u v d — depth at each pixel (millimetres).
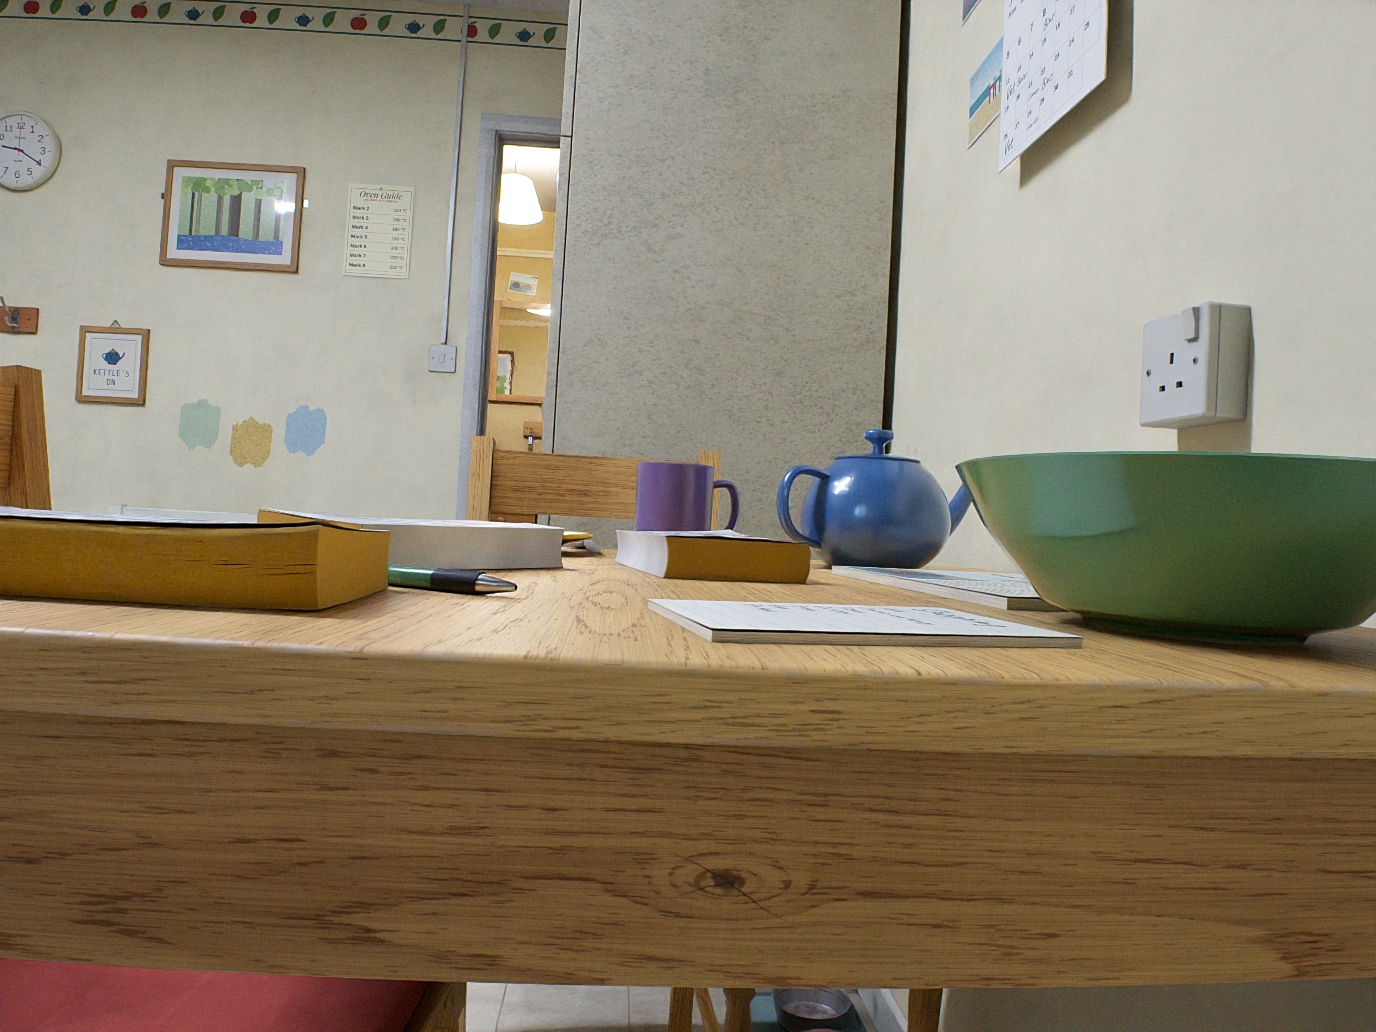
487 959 284
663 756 288
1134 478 339
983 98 1170
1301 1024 546
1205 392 639
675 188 1481
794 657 274
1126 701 262
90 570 303
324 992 571
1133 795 300
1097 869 299
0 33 2731
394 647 250
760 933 290
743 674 254
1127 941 300
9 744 272
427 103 2838
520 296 4839
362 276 2826
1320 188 574
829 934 292
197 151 2783
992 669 270
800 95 1496
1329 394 561
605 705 250
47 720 273
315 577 311
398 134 2832
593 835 286
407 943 282
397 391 2837
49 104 2746
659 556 618
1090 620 421
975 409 1159
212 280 2790
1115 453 340
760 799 290
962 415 1203
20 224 2742
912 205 1465
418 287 2840
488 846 284
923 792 294
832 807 292
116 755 275
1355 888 307
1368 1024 494
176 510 2707
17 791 272
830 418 1503
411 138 2835
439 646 256
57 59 2746
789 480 848
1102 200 860
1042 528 383
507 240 4832
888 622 352
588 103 1470
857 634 312
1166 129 754
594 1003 1393
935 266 1340
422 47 2835
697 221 1485
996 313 1106
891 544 828
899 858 294
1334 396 557
